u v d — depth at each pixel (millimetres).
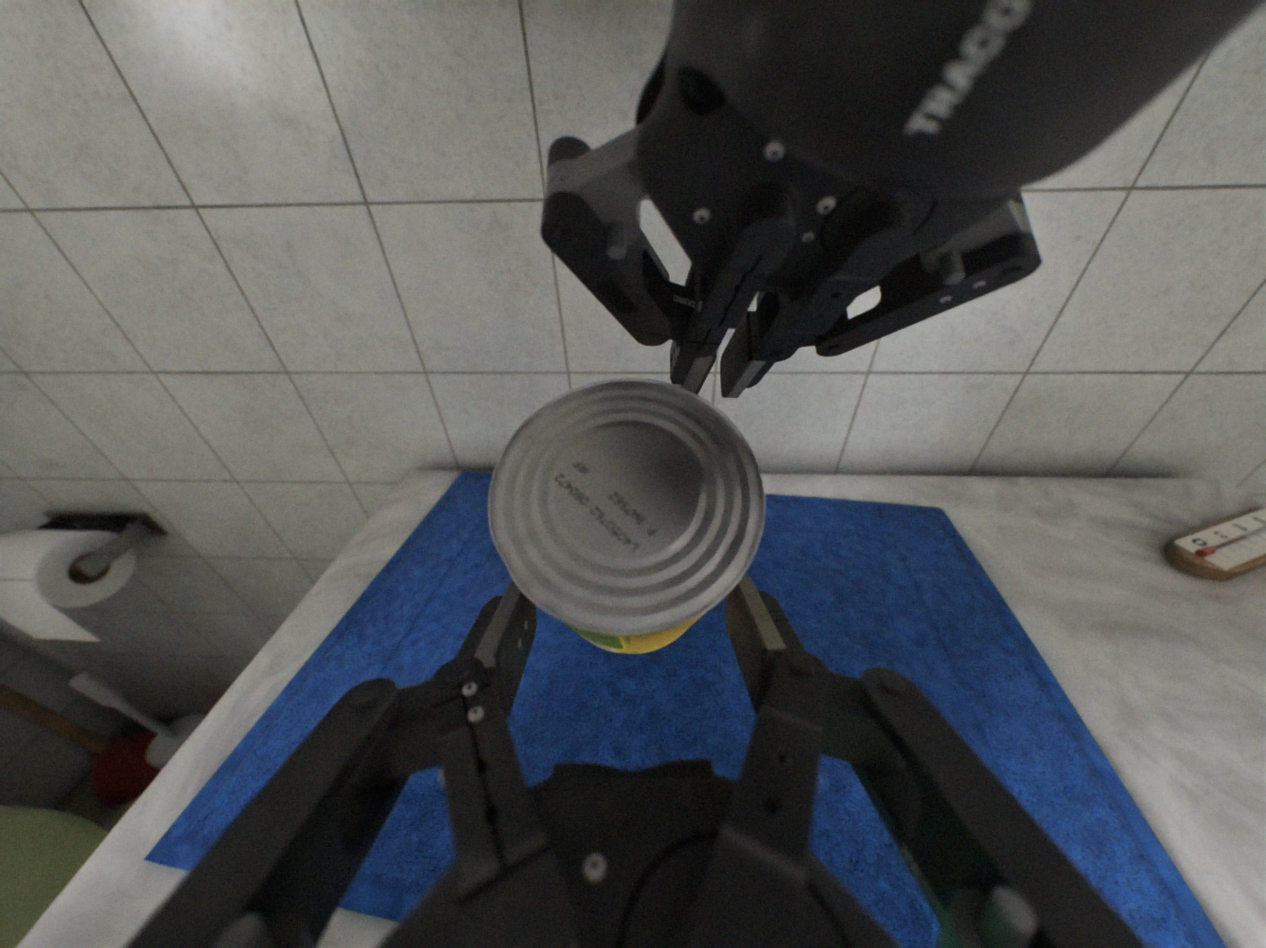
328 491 538
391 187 336
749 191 86
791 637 117
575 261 106
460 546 376
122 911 196
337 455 502
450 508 419
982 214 91
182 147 326
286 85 301
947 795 72
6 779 805
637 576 102
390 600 331
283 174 334
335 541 596
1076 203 322
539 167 324
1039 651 291
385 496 539
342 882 77
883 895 193
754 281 105
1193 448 445
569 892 60
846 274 98
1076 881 61
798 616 312
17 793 819
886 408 433
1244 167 305
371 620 316
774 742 76
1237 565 331
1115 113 50
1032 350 390
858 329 132
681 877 62
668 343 402
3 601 504
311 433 485
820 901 59
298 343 419
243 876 61
